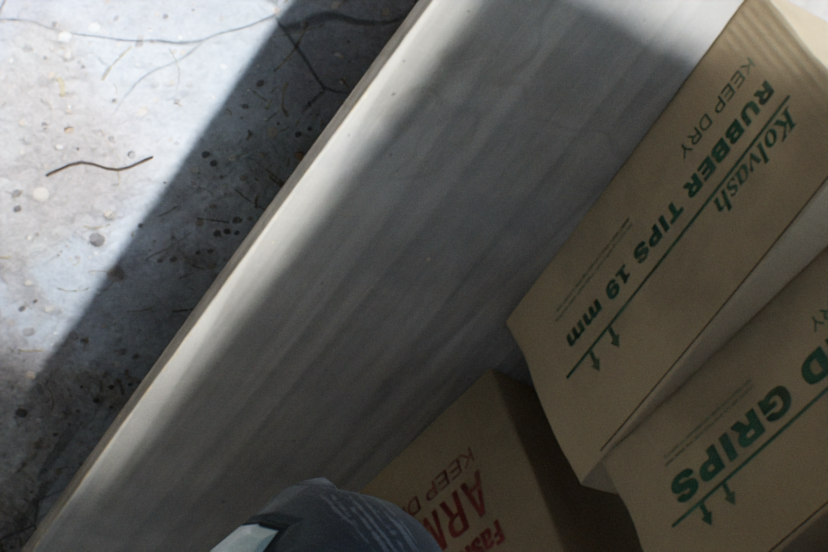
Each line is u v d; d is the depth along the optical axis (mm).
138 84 1111
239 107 1143
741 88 885
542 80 914
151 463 1059
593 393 931
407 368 1051
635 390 896
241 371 1019
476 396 1065
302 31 1111
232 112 1145
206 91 1128
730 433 832
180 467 1068
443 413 1085
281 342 1009
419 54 883
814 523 761
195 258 1230
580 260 982
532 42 894
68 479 1367
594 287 961
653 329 897
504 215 978
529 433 1030
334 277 981
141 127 1136
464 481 1037
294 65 1129
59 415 1312
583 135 948
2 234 1173
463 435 1058
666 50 918
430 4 863
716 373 859
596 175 972
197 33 1093
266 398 1041
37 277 1208
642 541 852
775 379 821
